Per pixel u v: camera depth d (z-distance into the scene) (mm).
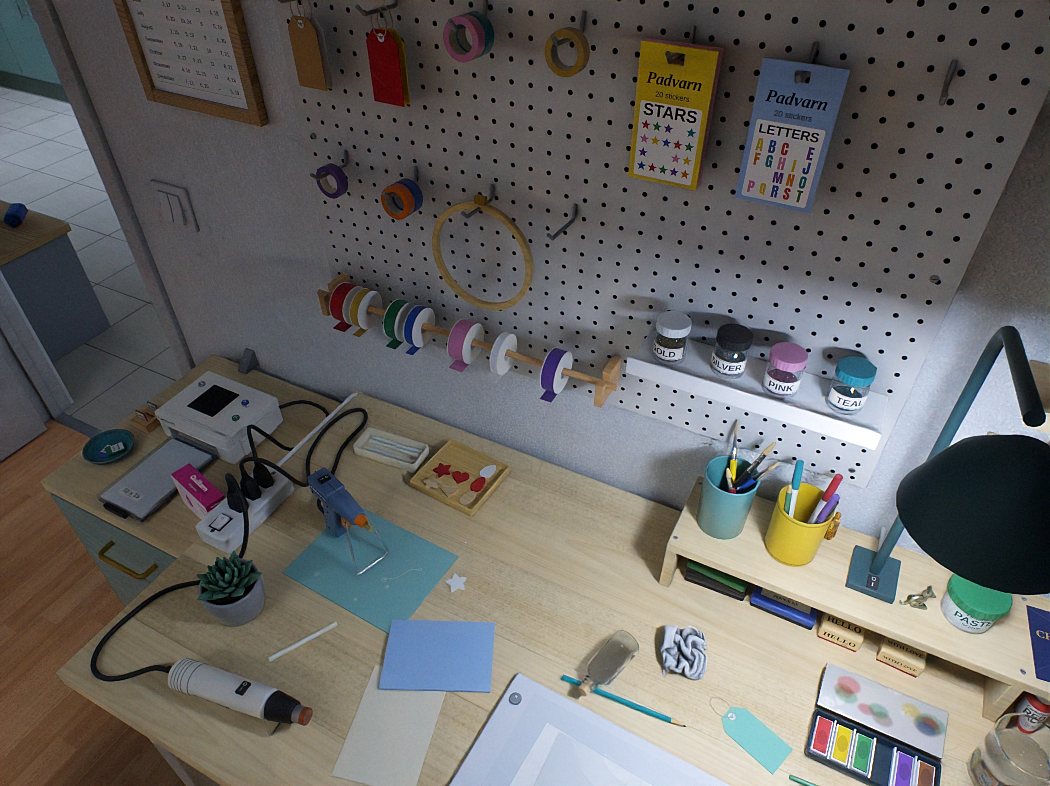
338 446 1320
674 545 1033
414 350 1130
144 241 1485
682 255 895
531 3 797
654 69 736
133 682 988
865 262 797
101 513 1272
